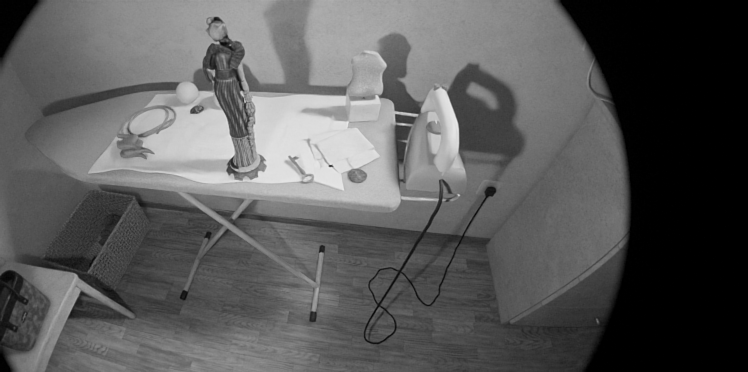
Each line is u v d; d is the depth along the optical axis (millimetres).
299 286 1365
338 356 1167
